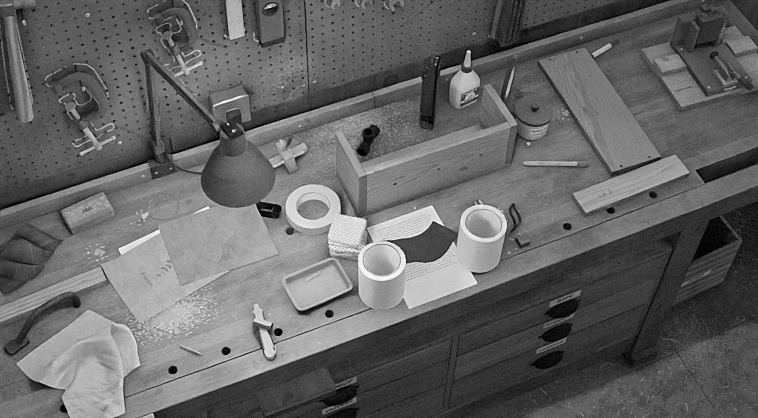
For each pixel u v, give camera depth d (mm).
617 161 2685
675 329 3446
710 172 2746
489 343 2841
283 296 2449
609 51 2937
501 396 3159
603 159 2691
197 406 2328
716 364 3373
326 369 2615
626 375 3344
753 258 3617
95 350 2321
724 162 2737
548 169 2687
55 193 2546
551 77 2848
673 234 2852
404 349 2674
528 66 2894
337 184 2641
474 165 2616
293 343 2379
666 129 2777
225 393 2336
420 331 2705
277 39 2458
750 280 3564
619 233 2578
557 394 3300
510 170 2682
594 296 2893
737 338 3431
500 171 2679
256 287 2461
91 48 2289
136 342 2367
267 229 2557
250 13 2410
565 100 2801
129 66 2375
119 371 2300
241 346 2370
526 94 2833
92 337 2312
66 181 2598
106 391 2288
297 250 2524
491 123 2665
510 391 3159
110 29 2273
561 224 2589
